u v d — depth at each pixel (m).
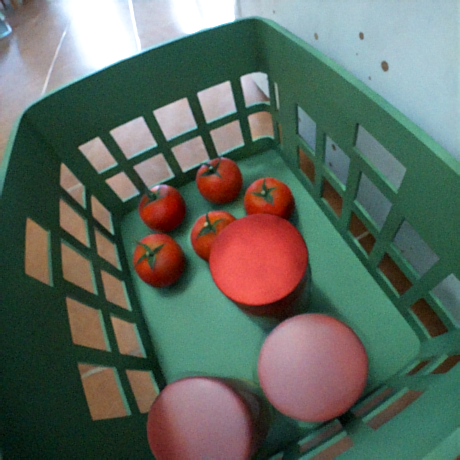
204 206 0.402
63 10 1.227
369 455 0.109
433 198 0.187
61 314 0.163
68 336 0.158
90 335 0.286
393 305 0.323
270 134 0.493
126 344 0.286
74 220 0.385
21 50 0.900
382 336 0.302
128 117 0.296
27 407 0.091
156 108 0.311
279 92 0.342
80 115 0.257
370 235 0.381
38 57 0.807
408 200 0.214
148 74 0.277
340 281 0.341
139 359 0.239
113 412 0.237
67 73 0.686
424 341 0.284
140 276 0.296
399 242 0.303
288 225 0.241
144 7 1.002
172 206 0.348
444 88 0.166
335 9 0.219
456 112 0.166
